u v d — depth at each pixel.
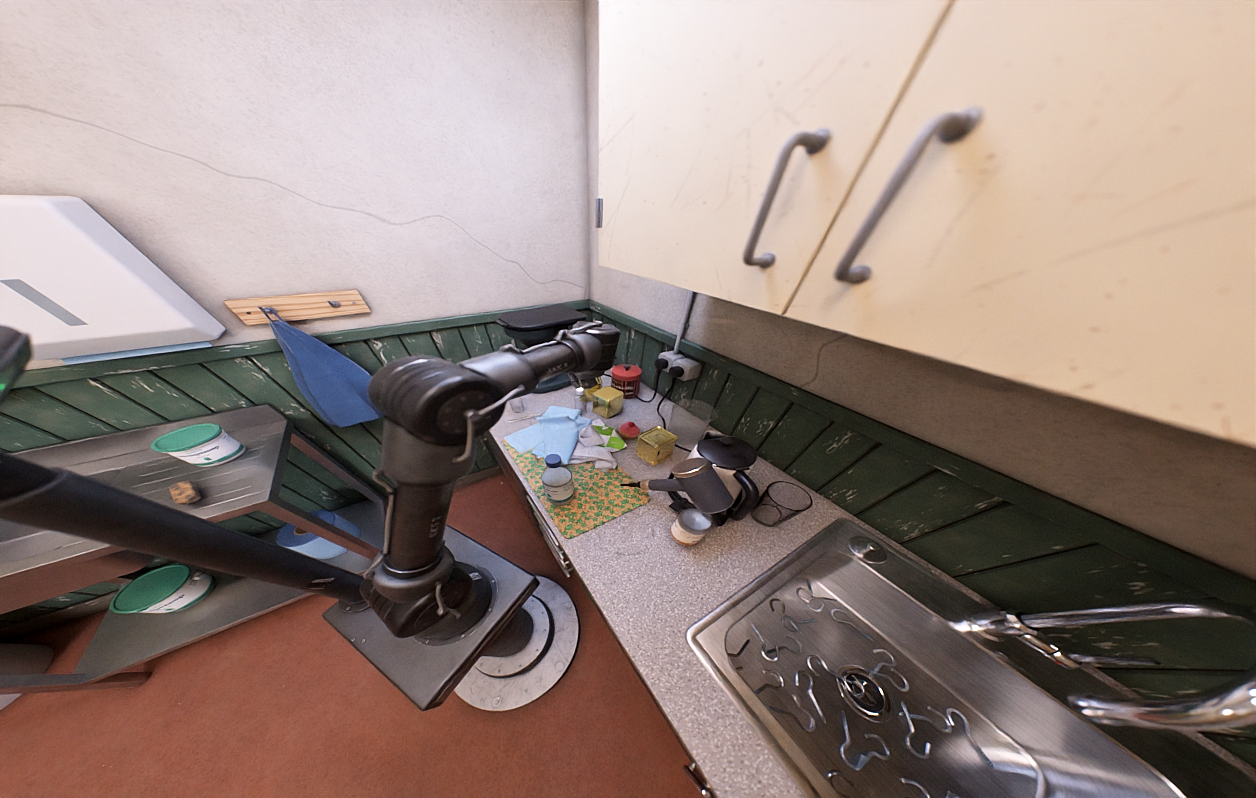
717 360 0.835
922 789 0.473
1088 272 0.180
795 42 0.237
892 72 0.206
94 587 1.131
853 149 0.237
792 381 0.697
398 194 0.778
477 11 0.640
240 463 0.857
